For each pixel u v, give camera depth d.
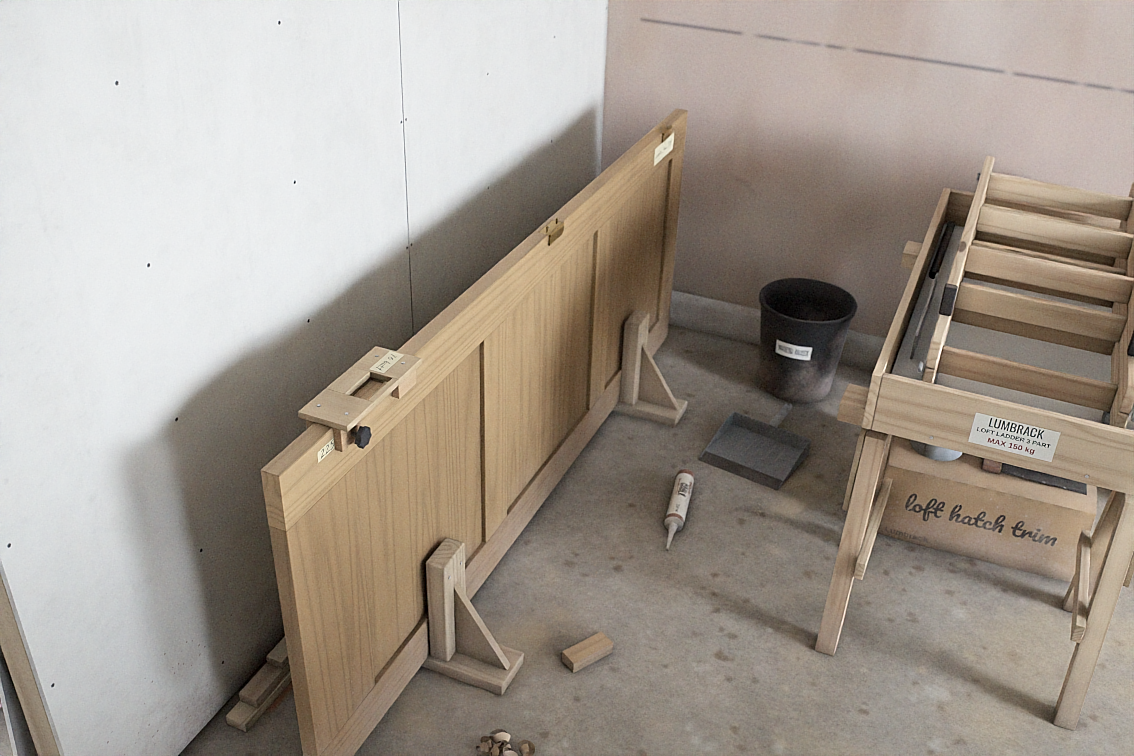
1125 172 2.966
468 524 2.466
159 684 2.067
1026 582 2.702
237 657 2.297
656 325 3.481
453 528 2.392
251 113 1.926
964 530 2.745
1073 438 2.099
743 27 3.209
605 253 2.860
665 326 3.585
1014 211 2.779
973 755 2.246
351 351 2.435
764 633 2.534
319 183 2.169
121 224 1.700
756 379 3.482
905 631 2.549
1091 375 2.420
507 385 2.484
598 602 2.607
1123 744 2.275
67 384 1.674
